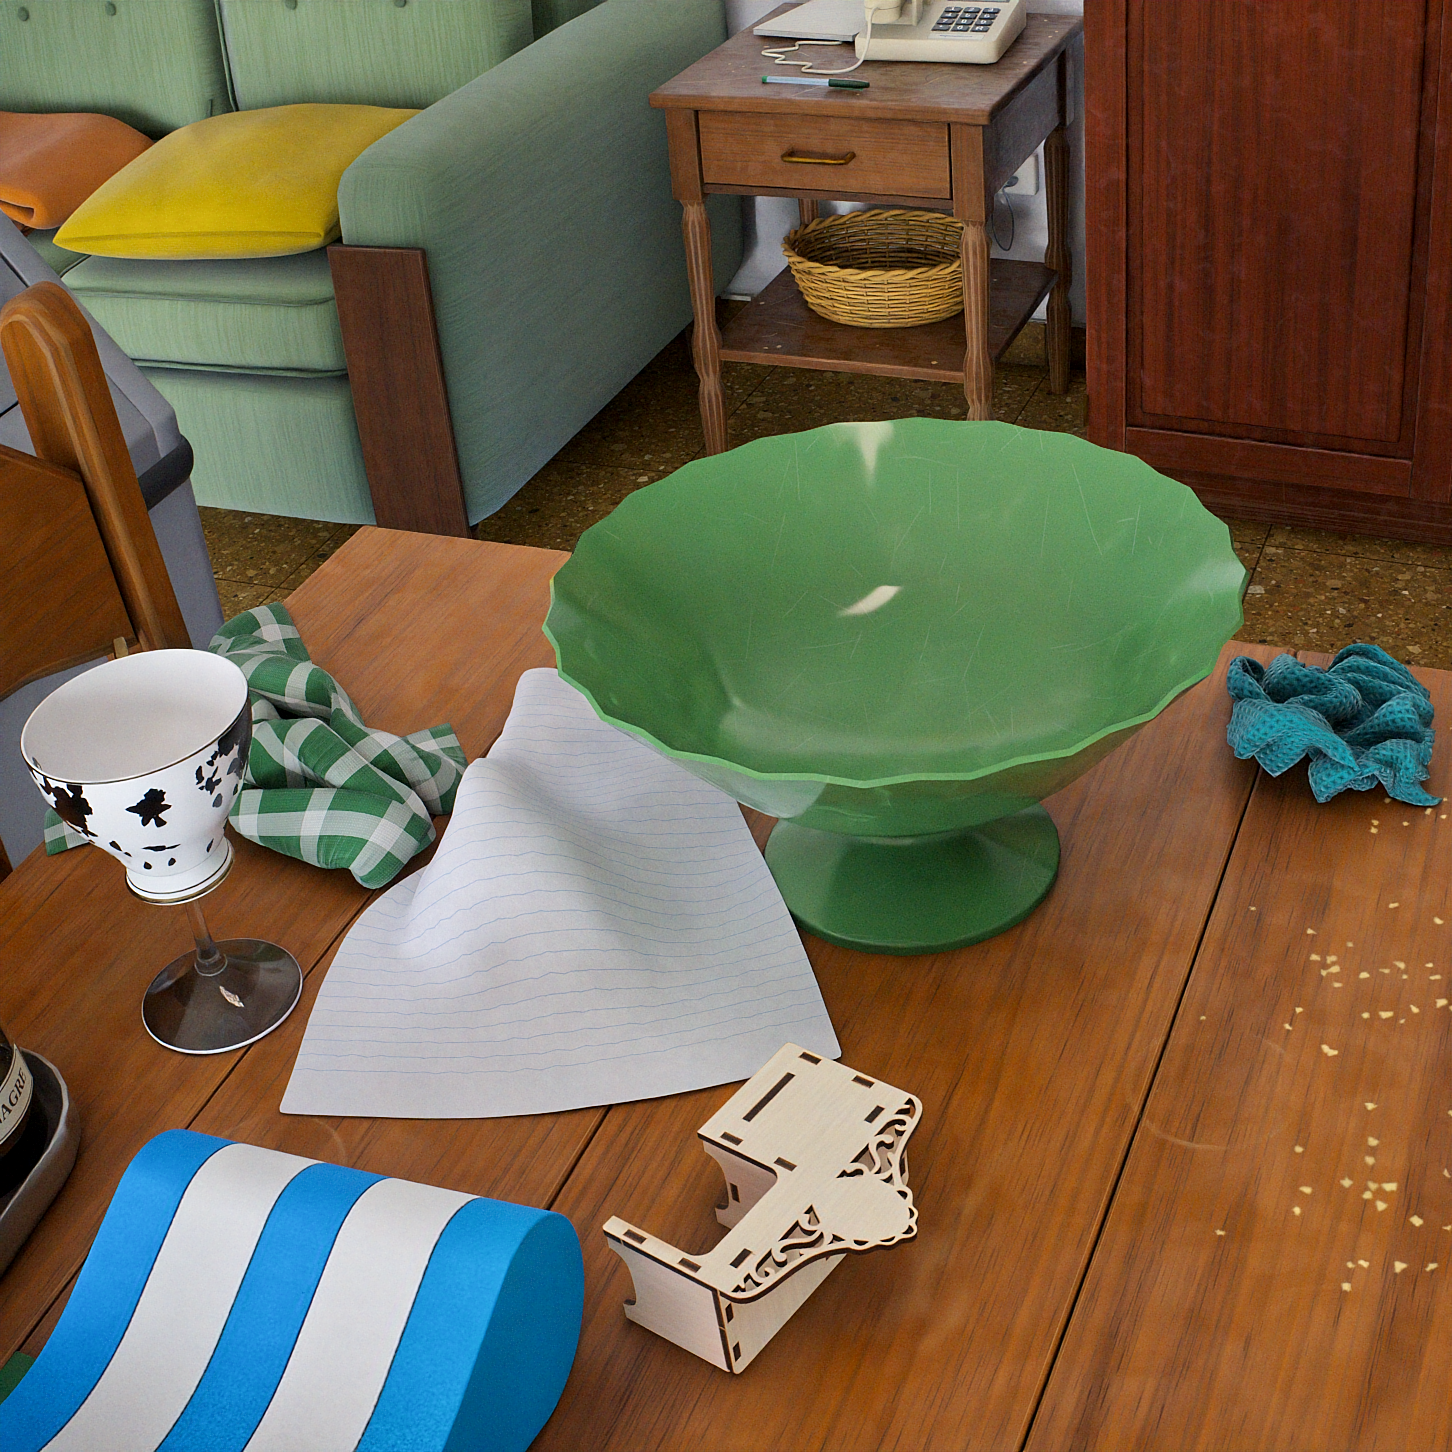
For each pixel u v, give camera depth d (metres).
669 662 0.817
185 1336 0.570
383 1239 0.589
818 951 0.813
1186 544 0.823
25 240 1.434
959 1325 0.656
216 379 2.399
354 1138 0.726
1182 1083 0.748
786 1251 0.626
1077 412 2.898
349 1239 0.590
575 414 2.539
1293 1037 0.766
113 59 2.706
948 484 0.888
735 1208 0.681
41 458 0.923
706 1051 0.763
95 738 0.745
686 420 2.907
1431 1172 0.707
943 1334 0.653
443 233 2.181
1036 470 0.880
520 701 0.926
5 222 1.423
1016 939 0.817
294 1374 0.561
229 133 2.390
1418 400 2.405
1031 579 0.872
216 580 2.571
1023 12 2.585
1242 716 0.886
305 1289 0.579
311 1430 0.546
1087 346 2.490
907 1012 0.783
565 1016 0.773
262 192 2.290
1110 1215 0.695
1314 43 2.204
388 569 1.072
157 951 0.813
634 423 2.905
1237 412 2.484
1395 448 2.456
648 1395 0.631
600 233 2.514
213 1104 0.739
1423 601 2.461
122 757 0.753
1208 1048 0.763
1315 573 2.519
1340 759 0.867
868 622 0.878
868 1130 0.665
